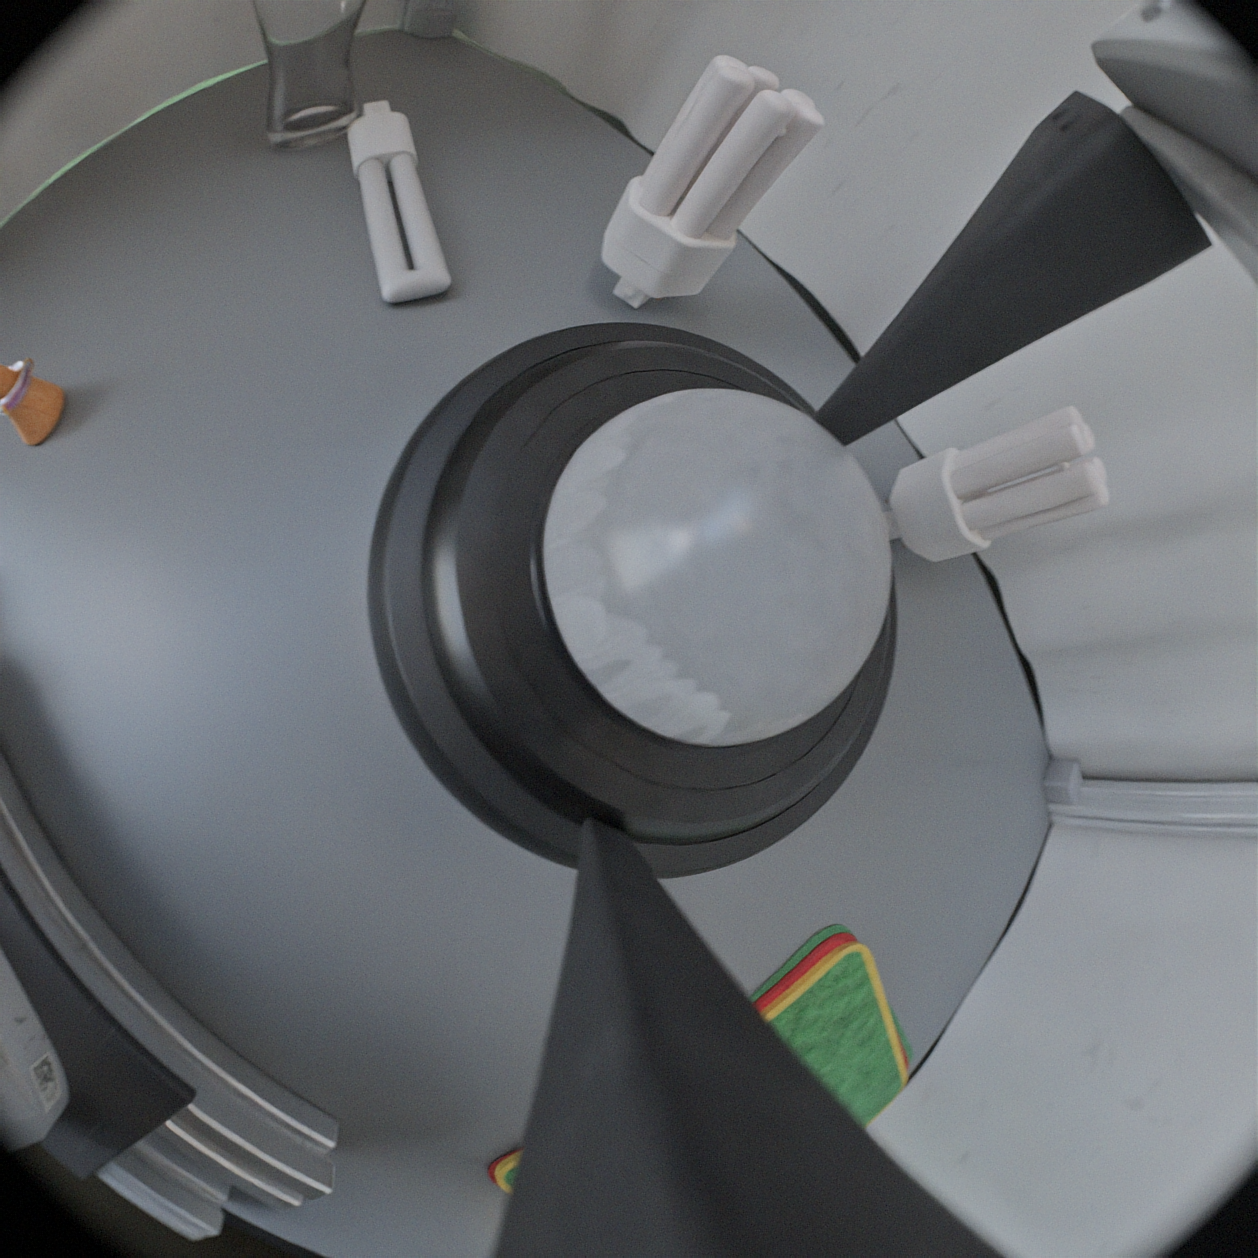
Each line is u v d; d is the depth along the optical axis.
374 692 0.124
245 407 0.113
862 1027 0.171
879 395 0.075
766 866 0.166
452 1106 0.104
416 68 0.147
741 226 0.212
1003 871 0.241
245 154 0.105
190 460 0.104
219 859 0.095
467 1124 0.104
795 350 0.210
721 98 0.075
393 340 0.136
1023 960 0.213
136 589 0.093
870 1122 0.170
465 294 0.148
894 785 0.198
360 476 0.128
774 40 0.107
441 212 0.147
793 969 0.163
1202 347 0.077
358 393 0.130
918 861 0.202
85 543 0.084
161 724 0.093
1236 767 0.131
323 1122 0.077
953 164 0.116
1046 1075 0.123
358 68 0.130
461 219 0.150
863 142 0.131
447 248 0.147
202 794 0.096
